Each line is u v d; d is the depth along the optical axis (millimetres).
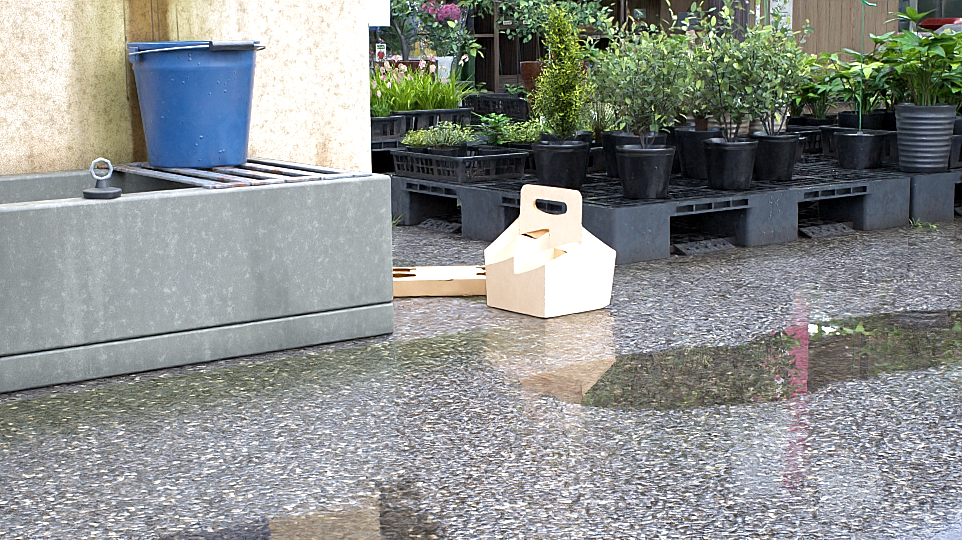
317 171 2875
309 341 2744
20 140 2929
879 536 1712
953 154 4481
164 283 2561
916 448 2057
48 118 2957
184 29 3101
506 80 11046
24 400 2375
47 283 2439
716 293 3226
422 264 3649
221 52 2872
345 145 3364
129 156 3066
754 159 3970
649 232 3651
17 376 2429
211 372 2553
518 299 3029
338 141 3352
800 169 4458
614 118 4555
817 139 5096
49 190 2911
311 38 3279
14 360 2423
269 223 2665
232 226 2623
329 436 2155
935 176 4272
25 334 2428
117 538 1736
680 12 9722
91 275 2482
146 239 2531
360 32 3349
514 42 11075
